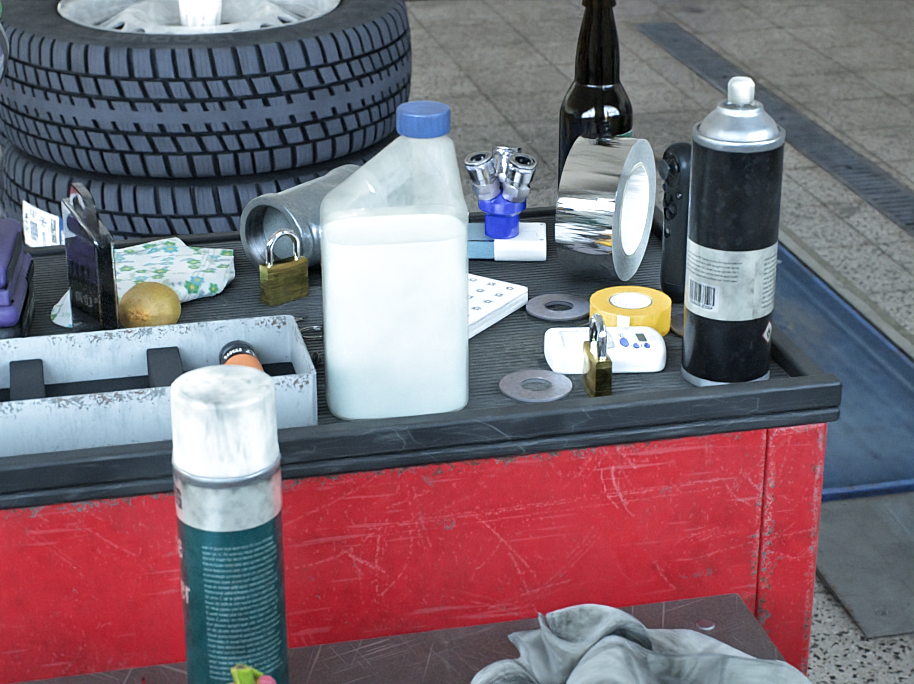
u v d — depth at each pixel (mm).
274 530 1190
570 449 1377
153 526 1325
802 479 1432
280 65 2891
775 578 1461
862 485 3371
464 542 1387
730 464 1414
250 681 1129
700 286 1406
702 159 1371
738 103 1365
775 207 1384
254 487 1166
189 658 1224
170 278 1592
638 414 1371
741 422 1394
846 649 2928
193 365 1436
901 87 5888
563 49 6330
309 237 1607
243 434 1150
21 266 1537
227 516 1166
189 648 1220
